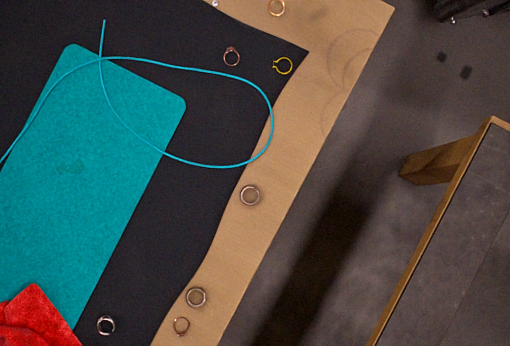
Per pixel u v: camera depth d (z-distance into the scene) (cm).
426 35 160.4
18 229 102.2
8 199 102.3
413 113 159.8
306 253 158.6
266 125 103.2
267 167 103.0
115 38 103.5
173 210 102.6
